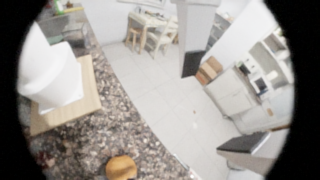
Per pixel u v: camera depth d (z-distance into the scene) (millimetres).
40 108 96
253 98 918
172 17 961
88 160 109
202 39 51
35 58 53
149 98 1245
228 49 1268
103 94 189
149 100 1229
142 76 1407
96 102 163
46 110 102
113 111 178
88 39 267
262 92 767
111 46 1562
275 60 563
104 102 181
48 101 91
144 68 1517
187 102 1438
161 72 1601
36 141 73
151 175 131
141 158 146
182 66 72
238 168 790
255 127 1167
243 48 1027
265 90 726
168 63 1825
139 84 1310
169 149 953
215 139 1226
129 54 1590
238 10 1300
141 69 1481
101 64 229
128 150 147
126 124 174
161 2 1371
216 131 1323
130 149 150
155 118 1120
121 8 1069
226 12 1494
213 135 1258
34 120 82
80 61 195
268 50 593
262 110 987
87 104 153
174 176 140
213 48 1509
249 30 797
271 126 862
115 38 1555
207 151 1067
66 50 117
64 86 112
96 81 198
